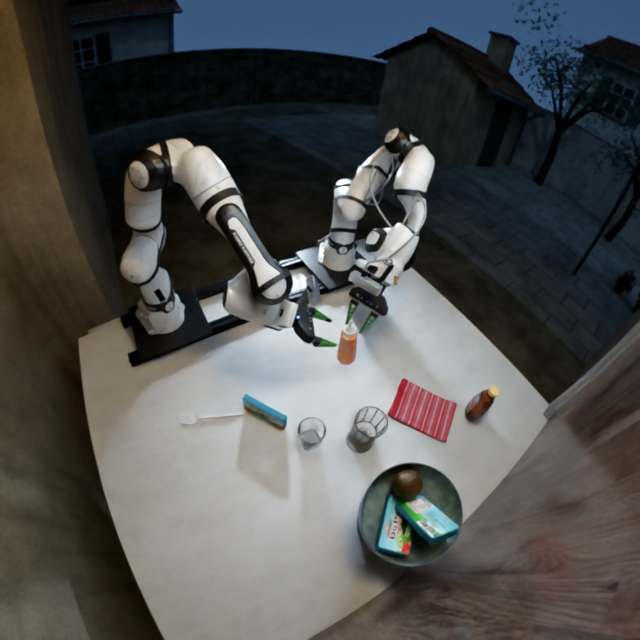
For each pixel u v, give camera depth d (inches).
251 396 39.29
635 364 22.15
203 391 38.72
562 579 8.61
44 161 31.81
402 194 35.70
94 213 72.71
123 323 42.64
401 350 47.40
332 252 53.83
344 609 22.86
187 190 24.87
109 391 36.05
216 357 42.57
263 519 29.04
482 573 15.24
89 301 53.89
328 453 35.35
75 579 22.95
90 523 35.62
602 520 9.92
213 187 24.47
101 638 19.20
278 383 41.13
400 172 35.66
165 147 22.96
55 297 47.62
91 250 55.50
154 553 24.02
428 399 41.37
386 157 40.90
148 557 23.53
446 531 19.81
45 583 17.82
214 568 24.38
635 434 13.41
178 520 27.22
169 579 22.44
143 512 26.85
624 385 21.45
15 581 14.33
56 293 47.32
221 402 38.08
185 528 26.78
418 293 57.11
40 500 26.16
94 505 40.72
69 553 25.38
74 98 59.37
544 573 10.15
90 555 29.73
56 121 36.90
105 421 33.11
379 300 34.92
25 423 31.46
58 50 38.40
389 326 50.51
